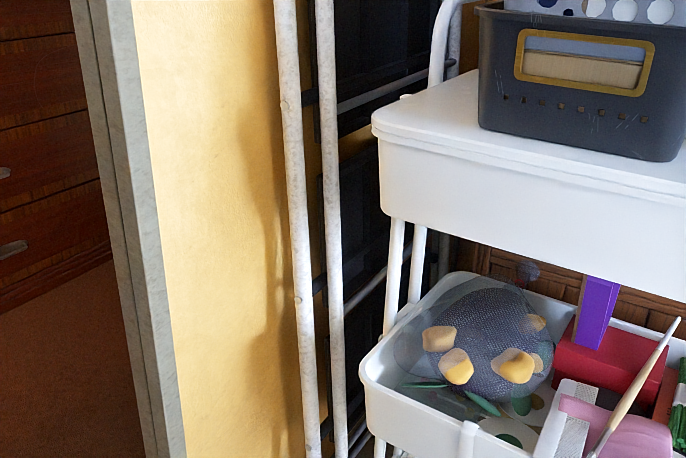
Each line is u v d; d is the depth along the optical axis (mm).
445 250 1070
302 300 723
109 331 1482
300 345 755
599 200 434
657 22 419
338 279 731
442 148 481
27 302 1584
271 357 812
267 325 781
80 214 1676
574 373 702
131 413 1236
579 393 659
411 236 978
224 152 617
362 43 739
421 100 570
